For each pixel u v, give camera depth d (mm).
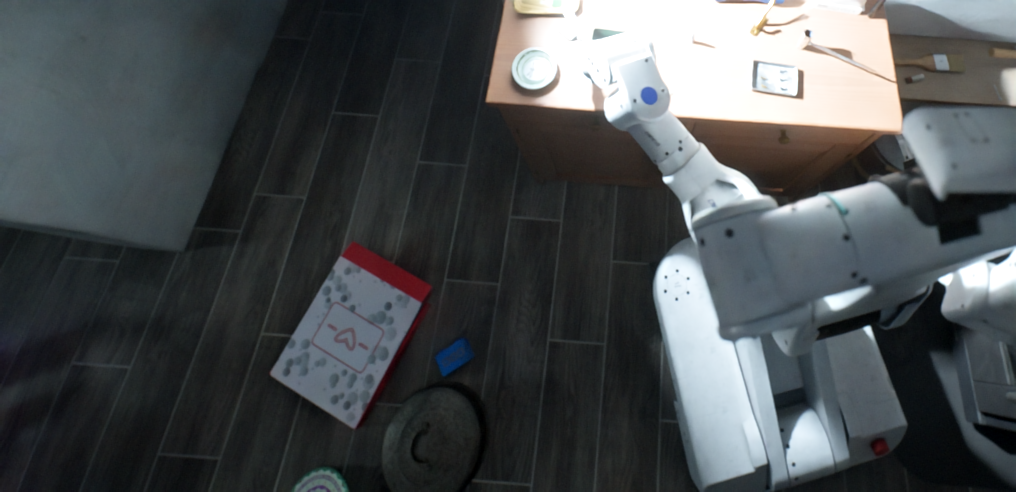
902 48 1608
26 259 1858
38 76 1383
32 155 1382
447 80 2189
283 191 1978
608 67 951
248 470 1616
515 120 1418
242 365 1734
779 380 1484
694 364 1442
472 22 2310
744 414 1394
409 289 1755
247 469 1617
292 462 1627
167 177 1791
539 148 1620
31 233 1895
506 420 1686
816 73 1318
